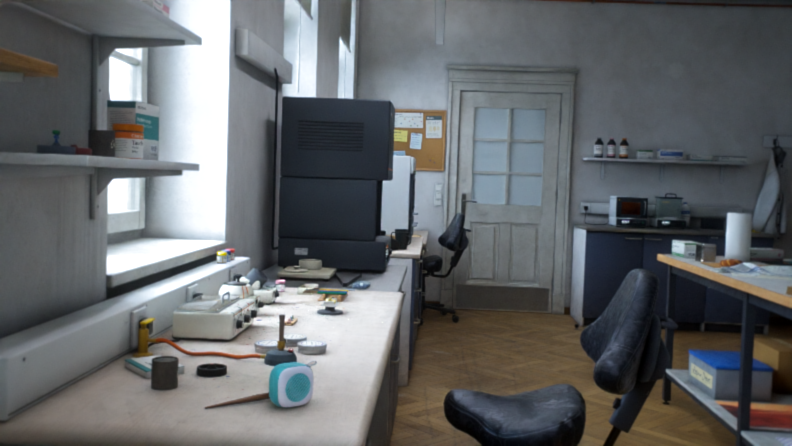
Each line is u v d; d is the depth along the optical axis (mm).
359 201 3687
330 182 3689
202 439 1319
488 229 7731
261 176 3686
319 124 3678
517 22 7622
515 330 6782
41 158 1330
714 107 7575
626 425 2395
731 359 4146
